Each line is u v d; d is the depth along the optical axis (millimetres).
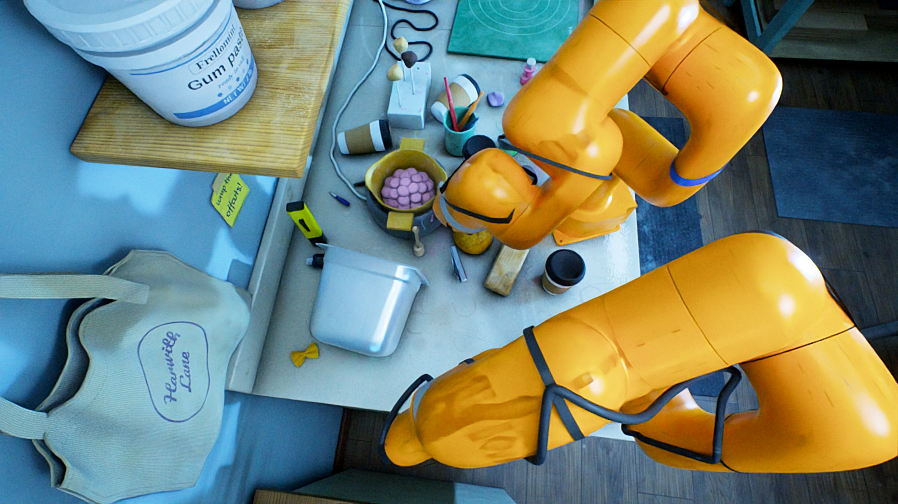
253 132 402
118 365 432
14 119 357
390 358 789
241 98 403
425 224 820
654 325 294
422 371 778
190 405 551
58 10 293
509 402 304
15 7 351
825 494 1426
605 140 424
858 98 2017
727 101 415
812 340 311
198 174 602
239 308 657
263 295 788
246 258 755
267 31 451
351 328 690
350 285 702
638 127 618
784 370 319
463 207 490
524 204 469
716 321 274
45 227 391
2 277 317
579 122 417
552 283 753
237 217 713
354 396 767
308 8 462
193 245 605
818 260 1729
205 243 632
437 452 343
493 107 995
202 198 616
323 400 766
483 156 468
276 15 460
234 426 764
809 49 1937
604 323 317
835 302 325
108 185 454
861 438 293
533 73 1029
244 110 412
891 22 1934
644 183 612
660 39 381
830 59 2111
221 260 678
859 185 1843
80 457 414
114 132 409
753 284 264
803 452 318
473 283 837
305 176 933
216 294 609
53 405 382
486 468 1497
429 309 821
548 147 432
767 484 1443
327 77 441
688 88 434
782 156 1911
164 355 530
